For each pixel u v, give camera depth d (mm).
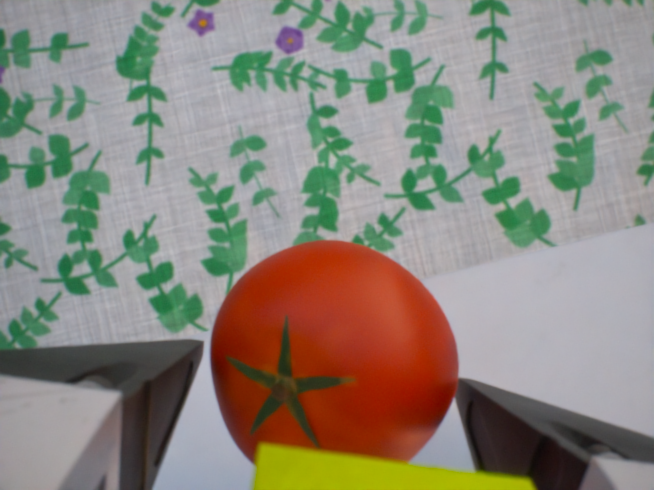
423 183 260
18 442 61
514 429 103
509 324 259
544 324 258
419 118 261
